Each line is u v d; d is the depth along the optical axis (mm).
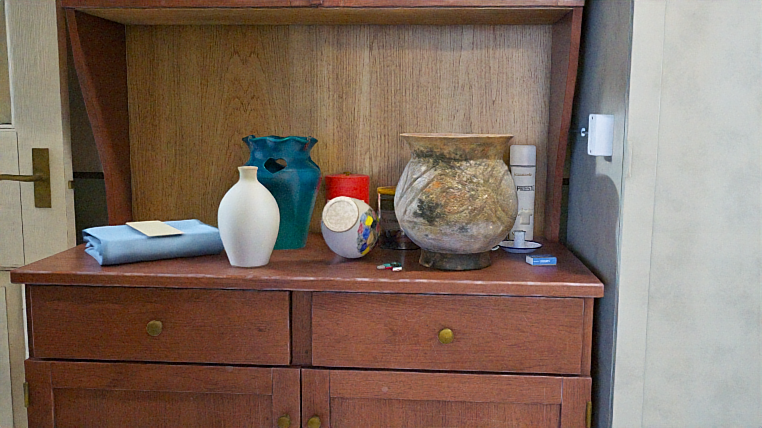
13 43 1712
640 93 1292
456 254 1432
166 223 1673
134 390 1438
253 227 1405
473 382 1383
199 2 1540
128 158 1877
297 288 1369
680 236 1328
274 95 1844
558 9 1522
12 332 1820
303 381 1405
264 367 1409
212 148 1872
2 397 1840
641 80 1289
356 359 1392
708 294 1338
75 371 1434
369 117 1835
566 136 1646
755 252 1323
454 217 1367
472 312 1365
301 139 1596
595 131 1404
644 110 1296
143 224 1627
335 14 1625
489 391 1383
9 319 1815
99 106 1708
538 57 1788
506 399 1383
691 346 1353
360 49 1814
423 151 1412
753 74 1282
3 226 1774
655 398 1371
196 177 1885
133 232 1588
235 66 1841
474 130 1822
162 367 1421
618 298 1345
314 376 1402
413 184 1411
